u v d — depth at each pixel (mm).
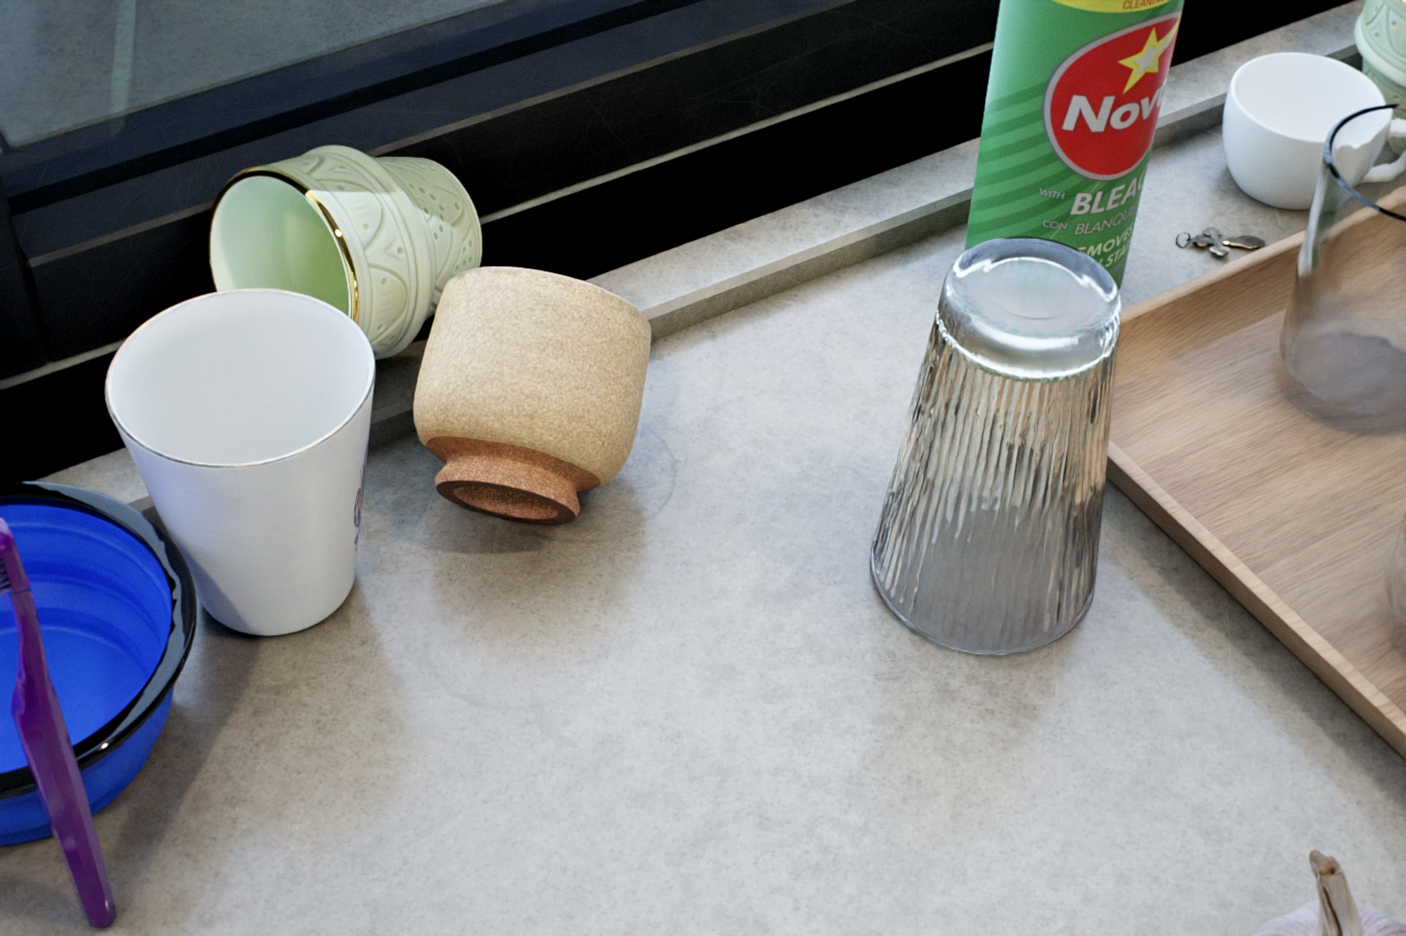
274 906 646
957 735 700
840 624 733
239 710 699
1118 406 807
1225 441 795
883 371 827
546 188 871
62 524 698
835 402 813
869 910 651
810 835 670
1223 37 973
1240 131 889
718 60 877
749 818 674
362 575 743
